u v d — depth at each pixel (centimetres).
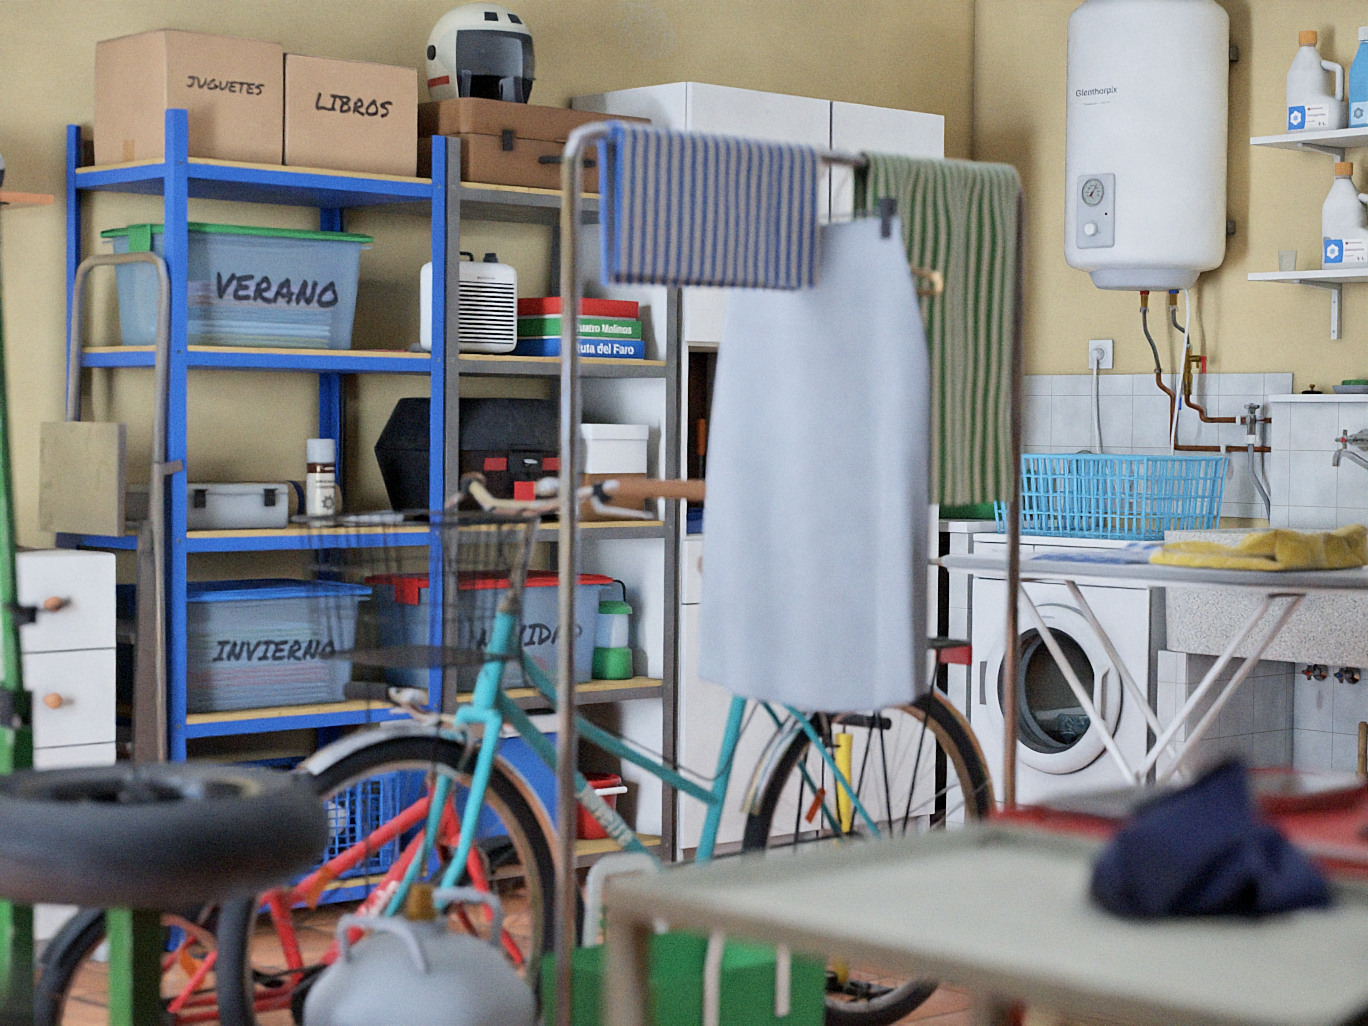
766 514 391.2
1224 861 190.4
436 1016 326.6
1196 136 695.8
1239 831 190.3
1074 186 708.2
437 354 598.3
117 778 329.2
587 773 663.6
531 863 422.6
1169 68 692.8
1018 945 181.8
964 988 168.3
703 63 715.8
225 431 615.1
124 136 567.6
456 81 619.6
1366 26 691.3
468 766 411.7
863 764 486.2
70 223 581.3
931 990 488.5
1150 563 497.2
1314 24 703.1
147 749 548.0
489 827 623.0
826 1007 469.7
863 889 203.2
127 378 596.7
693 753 656.1
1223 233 706.8
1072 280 765.7
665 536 648.5
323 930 582.3
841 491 379.0
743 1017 361.1
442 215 598.0
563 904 352.5
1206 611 660.0
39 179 579.9
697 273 363.5
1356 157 694.2
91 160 585.9
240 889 300.9
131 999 313.3
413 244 650.7
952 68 785.5
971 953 178.9
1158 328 743.0
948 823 726.1
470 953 335.4
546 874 423.5
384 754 400.3
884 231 370.4
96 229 590.0
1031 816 228.5
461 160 605.2
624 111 666.5
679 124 651.2
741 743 667.5
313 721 578.6
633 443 647.9
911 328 367.5
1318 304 703.7
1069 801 235.5
